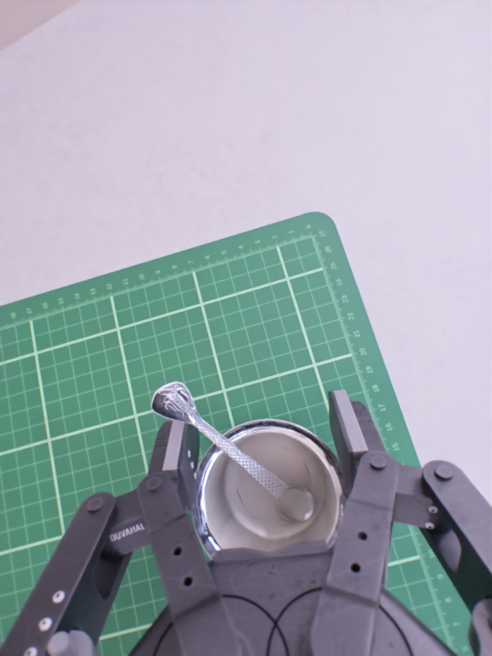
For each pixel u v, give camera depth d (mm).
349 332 221
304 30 267
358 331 220
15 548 217
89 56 282
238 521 205
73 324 240
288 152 250
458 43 253
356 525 111
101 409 227
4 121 279
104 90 275
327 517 180
